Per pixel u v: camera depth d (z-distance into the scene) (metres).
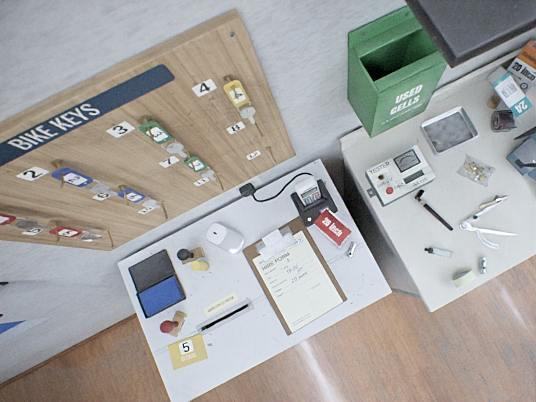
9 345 1.129
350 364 1.662
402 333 1.680
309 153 0.887
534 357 1.637
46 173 0.444
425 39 0.550
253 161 0.725
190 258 0.859
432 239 0.865
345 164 1.042
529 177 0.885
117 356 1.706
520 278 1.707
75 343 1.639
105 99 0.382
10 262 0.640
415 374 1.643
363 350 1.672
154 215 0.727
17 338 1.102
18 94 0.343
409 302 1.706
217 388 1.663
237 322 0.845
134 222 0.709
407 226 0.873
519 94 0.825
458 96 0.934
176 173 0.612
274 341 0.833
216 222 0.880
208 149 0.592
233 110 0.524
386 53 0.604
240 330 0.841
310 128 0.754
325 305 0.840
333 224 0.767
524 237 0.858
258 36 0.433
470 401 1.612
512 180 0.886
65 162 0.444
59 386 1.689
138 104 0.415
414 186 0.846
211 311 0.851
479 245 0.858
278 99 0.588
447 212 0.876
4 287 0.722
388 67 0.655
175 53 0.373
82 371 1.699
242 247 0.865
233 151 0.643
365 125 0.671
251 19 0.403
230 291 0.859
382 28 0.531
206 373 0.825
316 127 0.764
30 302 0.874
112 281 1.050
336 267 0.861
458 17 0.305
